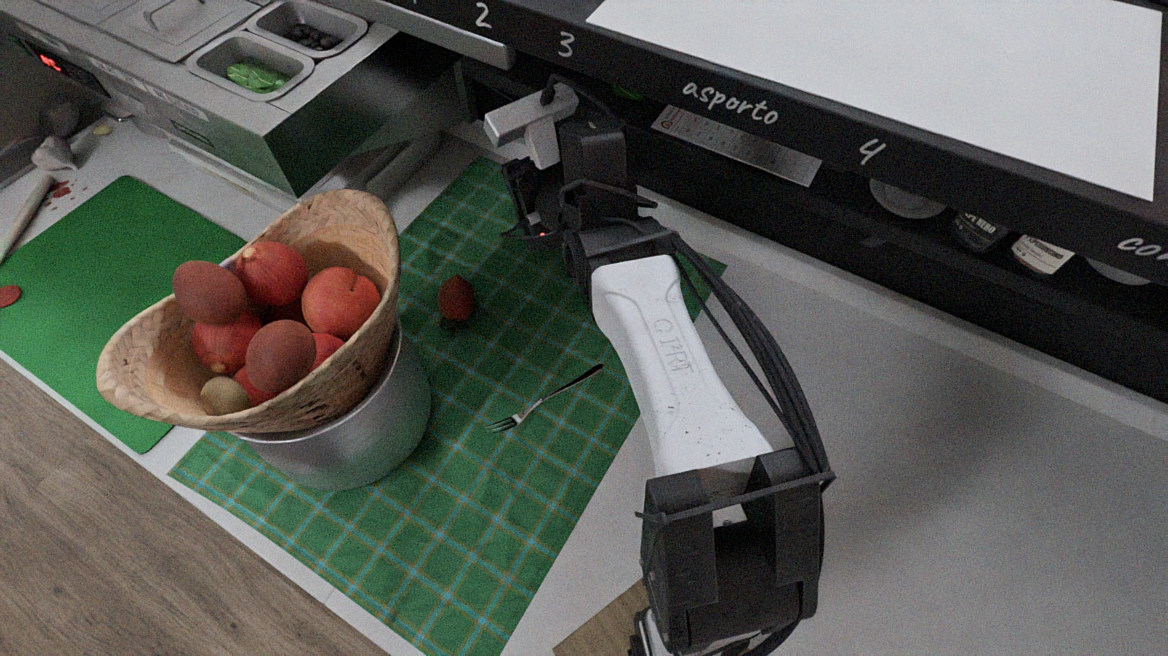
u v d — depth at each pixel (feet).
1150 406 2.618
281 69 2.773
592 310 1.557
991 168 1.316
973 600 2.351
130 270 3.233
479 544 2.470
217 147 2.741
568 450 2.688
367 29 2.786
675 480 1.030
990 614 2.323
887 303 2.963
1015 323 2.738
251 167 2.705
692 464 1.062
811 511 1.041
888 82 1.463
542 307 3.108
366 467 2.379
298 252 2.287
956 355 2.948
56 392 2.838
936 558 2.436
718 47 1.542
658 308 1.338
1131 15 1.619
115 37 2.758
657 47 1.552
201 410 2.004
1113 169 1.298
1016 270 2.080
